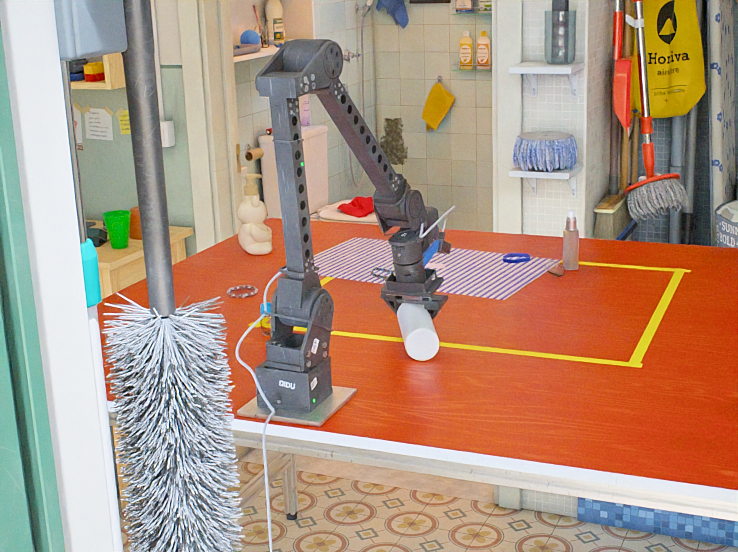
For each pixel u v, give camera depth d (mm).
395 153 6591
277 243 2884
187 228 3584
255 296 2446
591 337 2119
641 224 3705
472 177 6438
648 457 1620
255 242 2770
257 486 3128
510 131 3078
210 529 866
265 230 2781
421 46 6350
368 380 1947
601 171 3226
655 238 3699
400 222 2088
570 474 1603
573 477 1603
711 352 2021
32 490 643
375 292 2444
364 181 6499
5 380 555
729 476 1554
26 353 617
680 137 3530
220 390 855
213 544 873
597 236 3181
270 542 1797
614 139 3204
